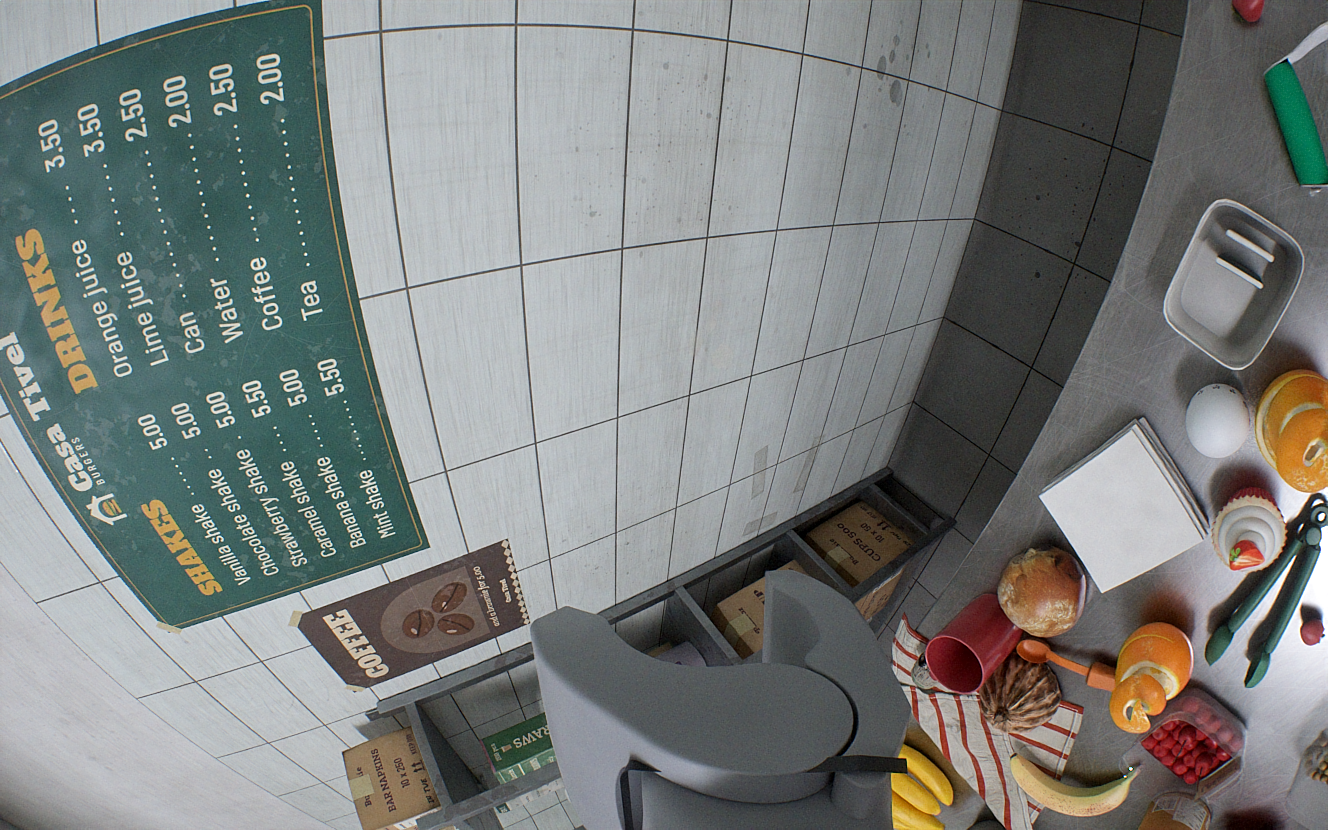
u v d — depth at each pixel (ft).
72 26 0.703
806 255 3.117
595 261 2.368
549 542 3.246
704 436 3.524
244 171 1.353
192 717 2.263
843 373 4.090
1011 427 4.270
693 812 0.327
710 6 1.919
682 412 3.270
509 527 2.981
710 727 0.375
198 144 1.206
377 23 1.342
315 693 2.784
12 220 0.851
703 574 4.390
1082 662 1.467
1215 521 0.953
